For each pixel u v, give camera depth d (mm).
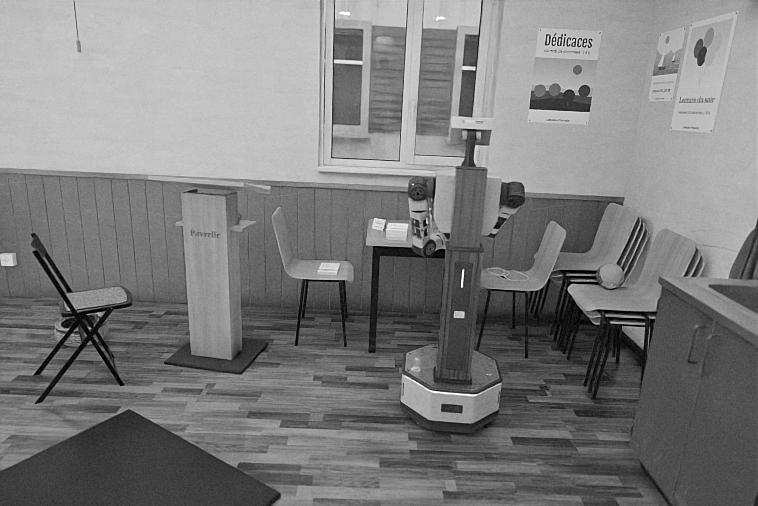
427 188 2397
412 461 2283
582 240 3784
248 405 2642
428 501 2054
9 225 3732
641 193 3469
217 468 2151
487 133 2375
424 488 2123
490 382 2462
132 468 2126
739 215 2520
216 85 3487
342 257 3811
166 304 3875
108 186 3658
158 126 3559
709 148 2773
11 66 3447
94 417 2482
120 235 3757
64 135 3572
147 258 3806
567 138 3594
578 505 2072
